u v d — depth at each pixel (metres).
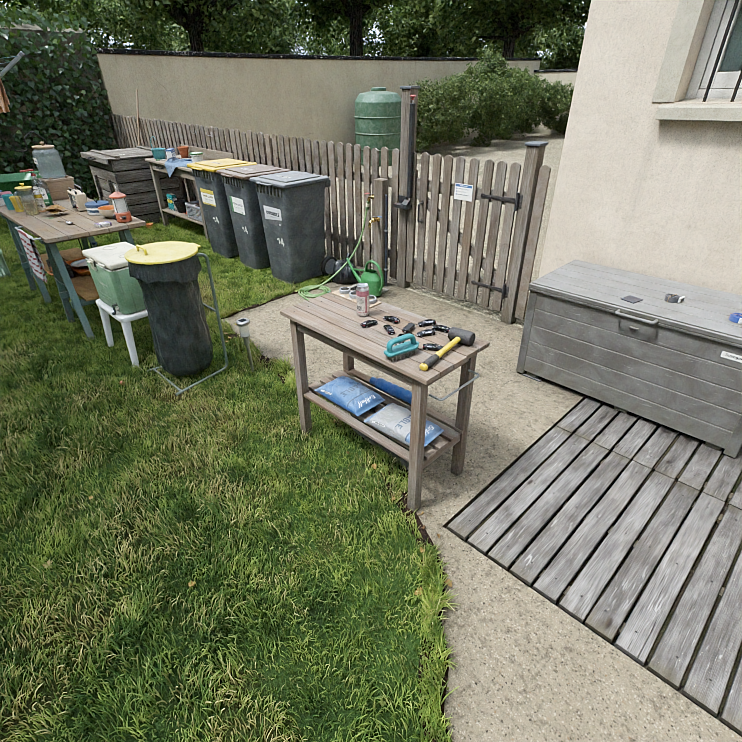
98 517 2.160
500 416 2.784
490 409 2.843
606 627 1.723
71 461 2.477
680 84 2.570
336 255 5.012
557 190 3.181
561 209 3.207
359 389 2.396
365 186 4.372
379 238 4.301
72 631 1.740
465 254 3.861
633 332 2.568
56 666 1.632
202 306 3.045
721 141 2.527
